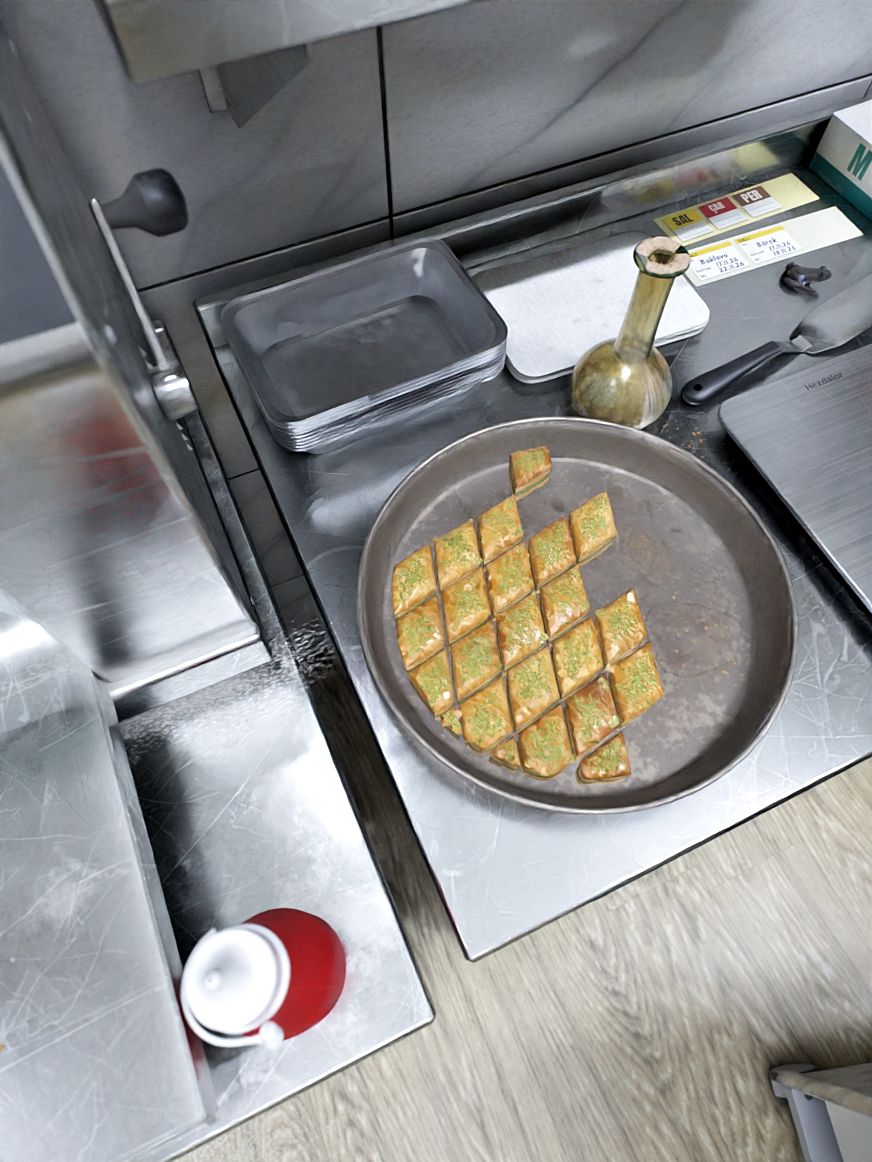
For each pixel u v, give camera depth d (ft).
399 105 2.049
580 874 1.610
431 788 1.694
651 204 2.605
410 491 1.962
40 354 0.892
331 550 1.984
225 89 1.775
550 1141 3.668
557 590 1.808
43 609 1.292
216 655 1.654
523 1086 3.773
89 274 1.077
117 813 1.452
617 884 1.606
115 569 1.285
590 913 4.146
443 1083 3.777
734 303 2.418
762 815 4.395
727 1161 3.633
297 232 2.242
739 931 4.106
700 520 2.024
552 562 1.847
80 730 1.528
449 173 2.297
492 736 1.646
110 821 1.445
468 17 1.932
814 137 2.674
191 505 1.249
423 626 1.762
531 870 1.614
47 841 1.427
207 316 2.206
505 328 2.017
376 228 2.350
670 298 2.358
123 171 1.885
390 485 2.082
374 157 2.146
